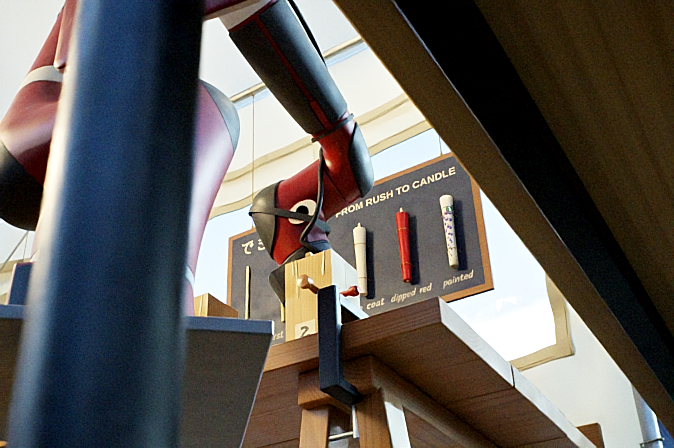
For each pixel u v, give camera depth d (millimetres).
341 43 2012
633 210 470
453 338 817
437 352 845
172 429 104
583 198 432
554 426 1037
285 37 1141
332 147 1215
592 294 555
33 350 102
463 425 1005
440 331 803
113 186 112
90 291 104
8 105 2359
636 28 352
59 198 113
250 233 1941
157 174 116
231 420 696
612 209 469
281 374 888
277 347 887
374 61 2014
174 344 109
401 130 1857
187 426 707
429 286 1601
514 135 374
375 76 2007
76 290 104
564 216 431
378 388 833
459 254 1593
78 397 97
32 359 102
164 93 123
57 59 906
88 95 120
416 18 314
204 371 608
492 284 1526
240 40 1149
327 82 1183
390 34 354
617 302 513
